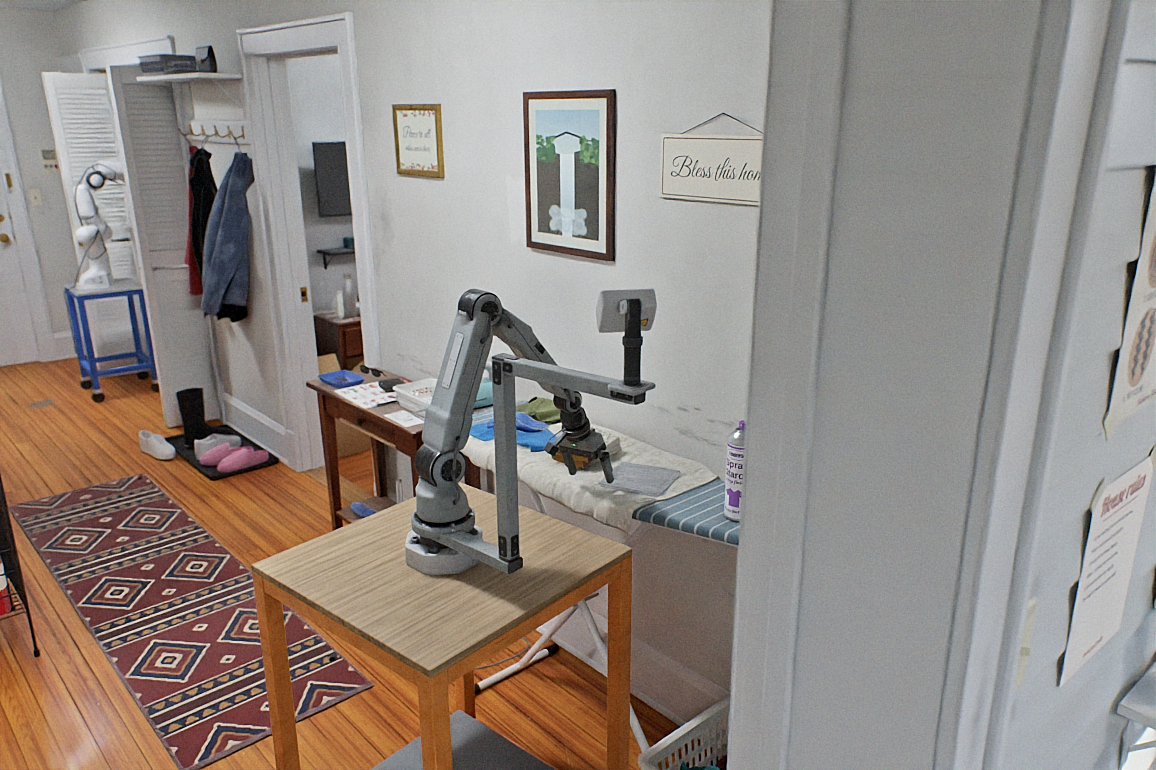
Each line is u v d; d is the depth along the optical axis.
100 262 5.658
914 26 0.774
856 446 0.905
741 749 1.128
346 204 5.247
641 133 2.334
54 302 6.640
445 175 3.059
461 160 2.969
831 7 0.815
